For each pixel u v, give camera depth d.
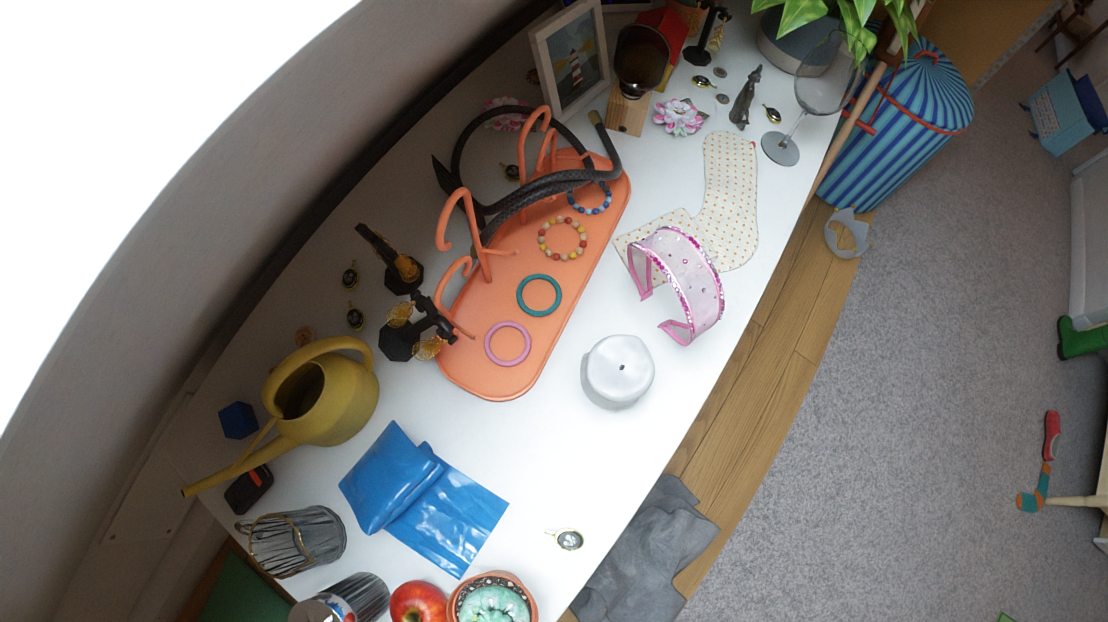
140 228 0.094
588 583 0.965
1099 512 0.979
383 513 0.447
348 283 0.570
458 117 0.658
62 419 0.122
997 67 0.870
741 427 1.116
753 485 1.072
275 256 0.785
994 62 0.866
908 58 0.863
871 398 1.131
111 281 0.101
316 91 0.163
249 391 0.539
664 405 0.538
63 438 0.135
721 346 0.558
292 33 0.102
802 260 1.251
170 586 0.855
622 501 0.506
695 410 0.536
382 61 0.224
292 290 0.579
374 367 0.550
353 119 0.320
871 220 1.299
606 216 0.605
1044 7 0.662
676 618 0.979
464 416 0.534
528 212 0.605
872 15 1.035
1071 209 1.364
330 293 0.577
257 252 0.441
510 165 0.619
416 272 0.537
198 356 0.647
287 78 0.120
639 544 1.020
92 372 0.131
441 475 0.509
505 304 0.569
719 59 0.706
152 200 0.090
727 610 0.980
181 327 0.286
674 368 0.550
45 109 0.071
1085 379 1.130
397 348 0.534
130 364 0.190
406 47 0.245
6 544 0.117
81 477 0.217
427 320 0.466
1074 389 1.120
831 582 0.988
